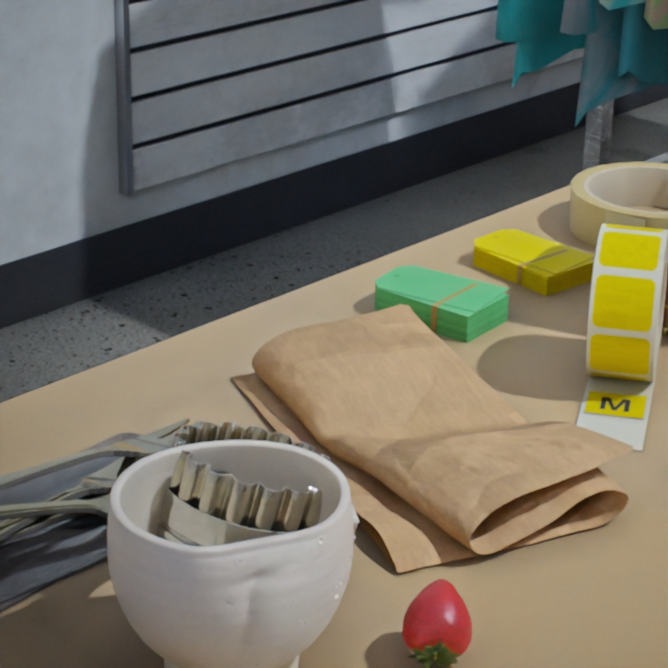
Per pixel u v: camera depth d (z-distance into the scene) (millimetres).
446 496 694
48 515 693
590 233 1001
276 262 3002
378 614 650
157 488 620
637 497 737
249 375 827
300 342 811
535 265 942
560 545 700
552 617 652
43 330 2713
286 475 629
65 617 641
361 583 669
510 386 830
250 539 609
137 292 2862
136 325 2743
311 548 572
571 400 819
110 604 650
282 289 2895
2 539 678
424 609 614
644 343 803
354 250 3065
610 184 1054
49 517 692
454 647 612
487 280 949
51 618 640
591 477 712
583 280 949
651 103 3947
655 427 797
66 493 702
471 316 871
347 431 765
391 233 3147
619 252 809
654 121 3823
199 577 560
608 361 813
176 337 868
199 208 2969
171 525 618
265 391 812
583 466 702
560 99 3679
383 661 623
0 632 631
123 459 743
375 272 954
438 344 820
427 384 794
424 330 831
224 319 890
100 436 770
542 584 673
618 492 717
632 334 802
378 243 3100
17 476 695
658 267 804
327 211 3215
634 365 812
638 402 816
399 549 682
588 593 668
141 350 852
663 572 684
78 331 2714
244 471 632
